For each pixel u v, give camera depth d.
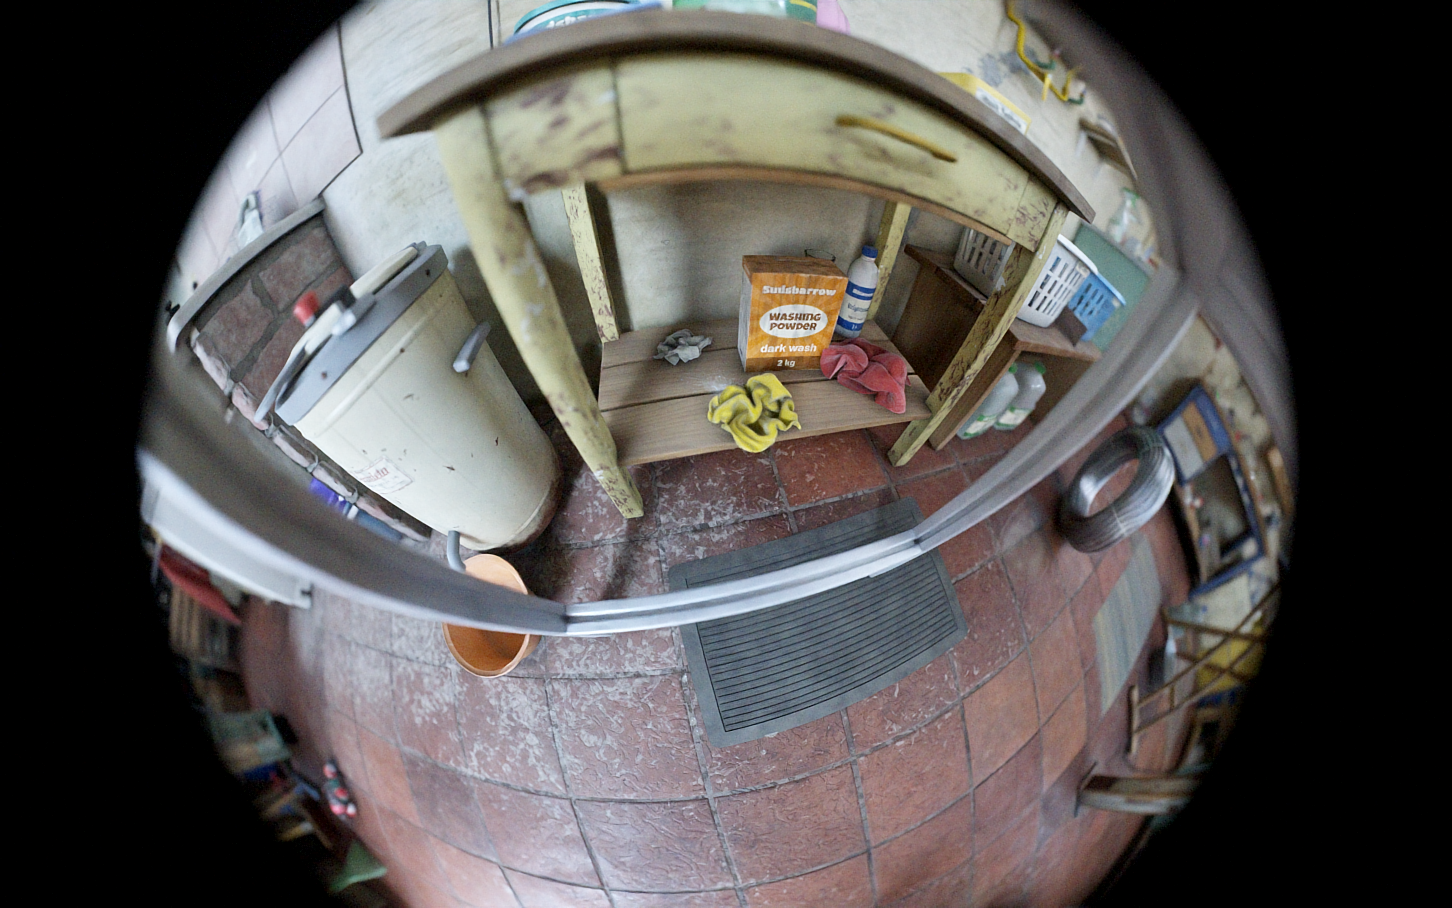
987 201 0.171
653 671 0.502
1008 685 0.399
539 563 0.609
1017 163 0.115
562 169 0.141
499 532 0.495
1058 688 0.339
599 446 0.434
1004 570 0.569
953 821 0.220
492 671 0.383
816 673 0.492
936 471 0.738
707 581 0.597
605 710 0.449
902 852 0.203
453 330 0.291
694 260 0.613
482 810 0.241
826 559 0.407
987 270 0.414
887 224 0.507
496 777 0.312
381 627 0.444
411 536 0.563
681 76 0.095
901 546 0.422
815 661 0.504
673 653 0.522
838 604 0.564
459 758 0.313
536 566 0.603
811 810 0.322
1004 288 0.298
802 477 0.728
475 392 0.356
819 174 0.177
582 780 0.353
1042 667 0.395
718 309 0.745
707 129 0.137
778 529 0.660
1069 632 0.421
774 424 0.492
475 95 0.057
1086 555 0.537
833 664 0.499
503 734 0.381
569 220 0.407
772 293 0.452
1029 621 0.478
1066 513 0.576
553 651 0.505
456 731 0.353
